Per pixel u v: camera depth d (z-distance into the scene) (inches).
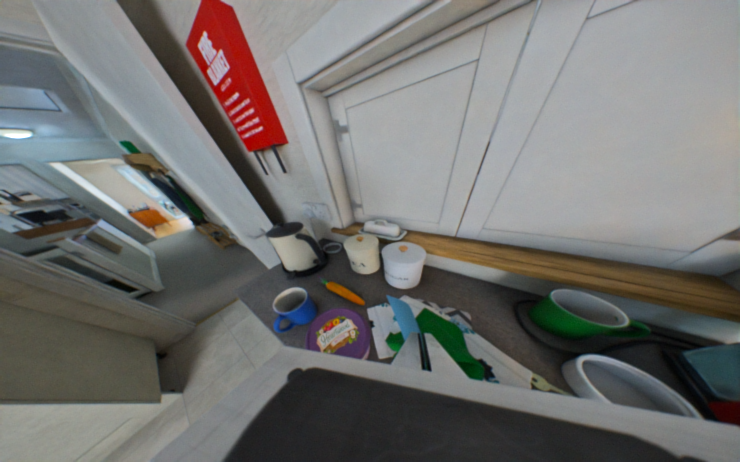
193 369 39.66
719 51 6.39
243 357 40.67
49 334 27.26
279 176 25.37
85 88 53.06
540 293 14.64
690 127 7.63
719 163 7.82
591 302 10.99
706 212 8.87
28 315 27.50
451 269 18.64
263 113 16.29
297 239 18.63
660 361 9.70
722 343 10.07
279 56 12.75
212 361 40.79
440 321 13.44
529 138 10.55
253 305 18.04
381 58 11.17
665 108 7.65
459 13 8.23
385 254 15.68
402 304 6.86
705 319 9.89
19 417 19.22
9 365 21.04
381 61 11.51
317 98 15.08
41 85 50.81
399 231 19.91
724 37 6.21
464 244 17.02
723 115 7.09
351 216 25.41
